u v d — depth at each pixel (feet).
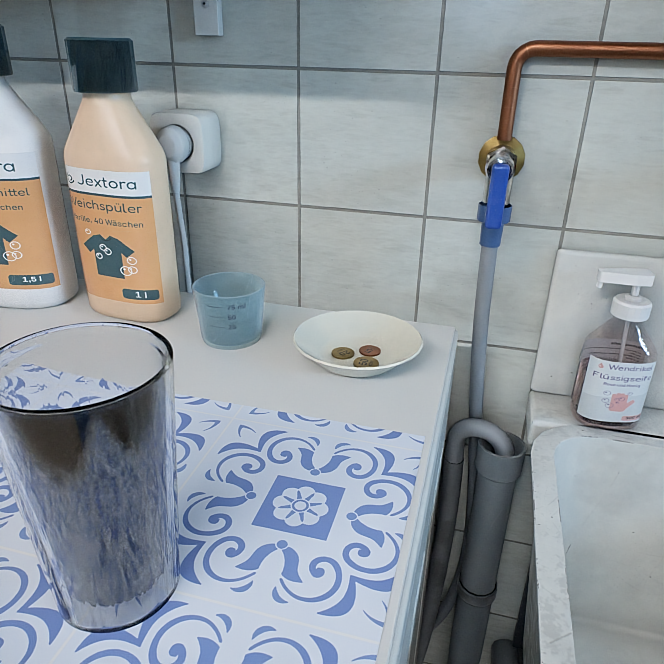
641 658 2.235
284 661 0.962
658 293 2.079
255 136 2.254
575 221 2.083
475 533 2.473
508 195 1.905
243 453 1.444
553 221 2.102
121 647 0.979
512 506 2.663
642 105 1.883
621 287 2.103
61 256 2.166
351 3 1.977
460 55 1.957
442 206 2.181
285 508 1.277
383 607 1.058
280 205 2.345
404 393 1.715
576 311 2.181
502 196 1.814
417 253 2.282
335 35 2.031
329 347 1.935
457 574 2.811
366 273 2.372
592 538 2.243
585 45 1.808
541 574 1.548
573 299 2.165
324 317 1.997
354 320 2.016
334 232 2.334
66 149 1.917
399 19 1.960
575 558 2.288
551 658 1.336
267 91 2.171
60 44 2.301
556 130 1.977
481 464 2.320
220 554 1.160
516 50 1.870
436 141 2.091
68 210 2.615
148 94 2.294
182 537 1.197
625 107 1.898
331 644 0.991
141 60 2.244
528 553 2.751
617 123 1.922
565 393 2.329
